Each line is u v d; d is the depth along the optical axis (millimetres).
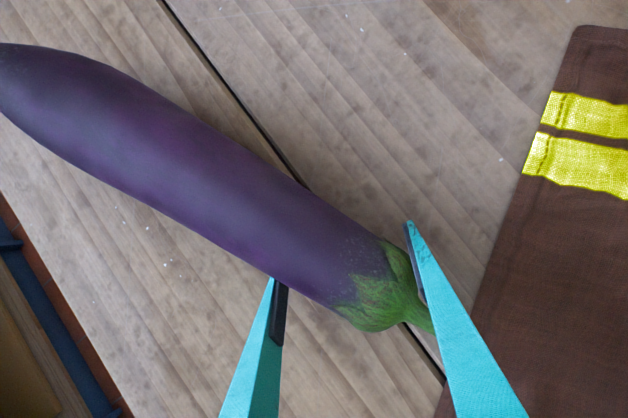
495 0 150
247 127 181
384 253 130
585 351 142
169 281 195
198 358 191
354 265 127
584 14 141
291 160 175
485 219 152
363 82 165
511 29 148
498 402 79
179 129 150
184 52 190
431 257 121
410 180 160
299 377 176
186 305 192
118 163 152
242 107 186
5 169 226
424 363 160
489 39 150
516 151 148
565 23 143
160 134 148
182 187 144
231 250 147
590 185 140
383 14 162
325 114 170
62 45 212
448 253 156
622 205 138
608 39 138
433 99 157
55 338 1333
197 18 188
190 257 191
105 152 153
